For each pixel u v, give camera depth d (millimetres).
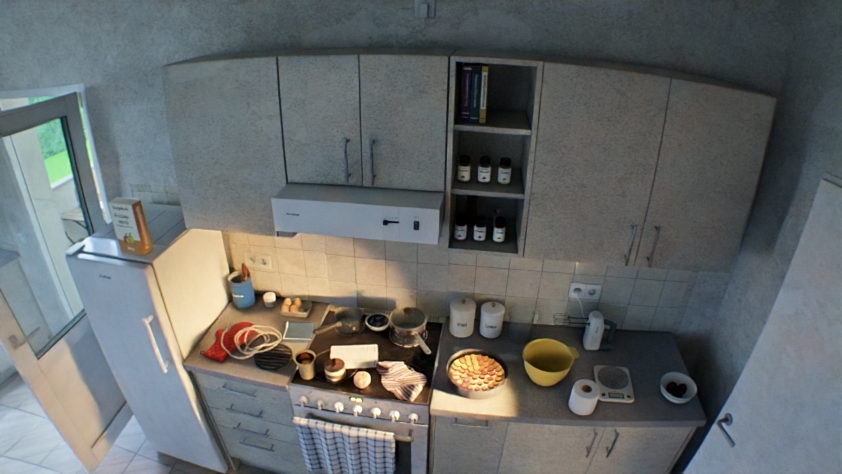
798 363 1115
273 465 2208
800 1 1370
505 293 2170
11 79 2027
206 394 2012
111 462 2206
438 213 1509
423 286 2217
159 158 2121
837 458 960
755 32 1460
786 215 1519
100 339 1897
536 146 1511
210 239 2108
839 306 980
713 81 1428
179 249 1856
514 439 1821
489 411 1723
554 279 2097
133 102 1996
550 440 1798
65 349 1985
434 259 2140
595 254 1656
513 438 1818
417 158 1591
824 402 1007
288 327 2149
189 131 1665
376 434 1786
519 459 1881
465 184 1680
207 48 1829
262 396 1933
